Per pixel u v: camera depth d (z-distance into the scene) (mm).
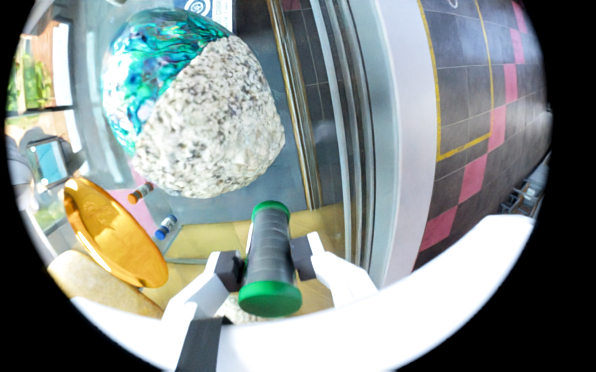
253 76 87
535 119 1211
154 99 65
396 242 132
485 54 1029
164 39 67
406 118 112
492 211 1395
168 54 66
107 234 122
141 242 121
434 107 112
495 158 1228
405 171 119
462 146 1163
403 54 105
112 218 118
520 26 960
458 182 1227
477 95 1092
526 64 1054
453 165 1188
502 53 1028
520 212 1224
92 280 99
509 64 1050
